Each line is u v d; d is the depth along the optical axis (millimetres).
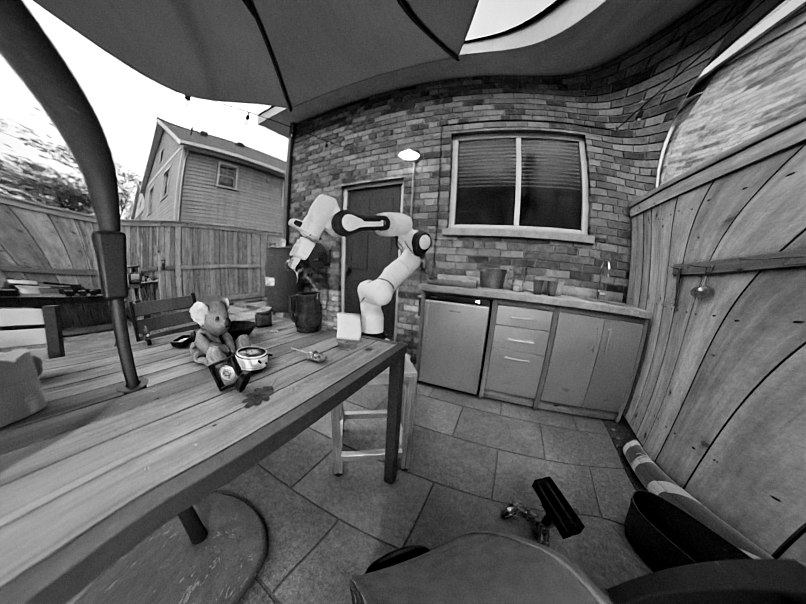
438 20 618
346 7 626
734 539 612
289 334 981
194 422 373
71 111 302
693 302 835
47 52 297
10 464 240
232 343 694
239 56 787
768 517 643
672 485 721
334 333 1041
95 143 315
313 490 977
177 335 833
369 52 826
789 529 627
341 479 1062
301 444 1276
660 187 1049
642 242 1403
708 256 793
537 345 1654
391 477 1043
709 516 646
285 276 2882
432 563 255
